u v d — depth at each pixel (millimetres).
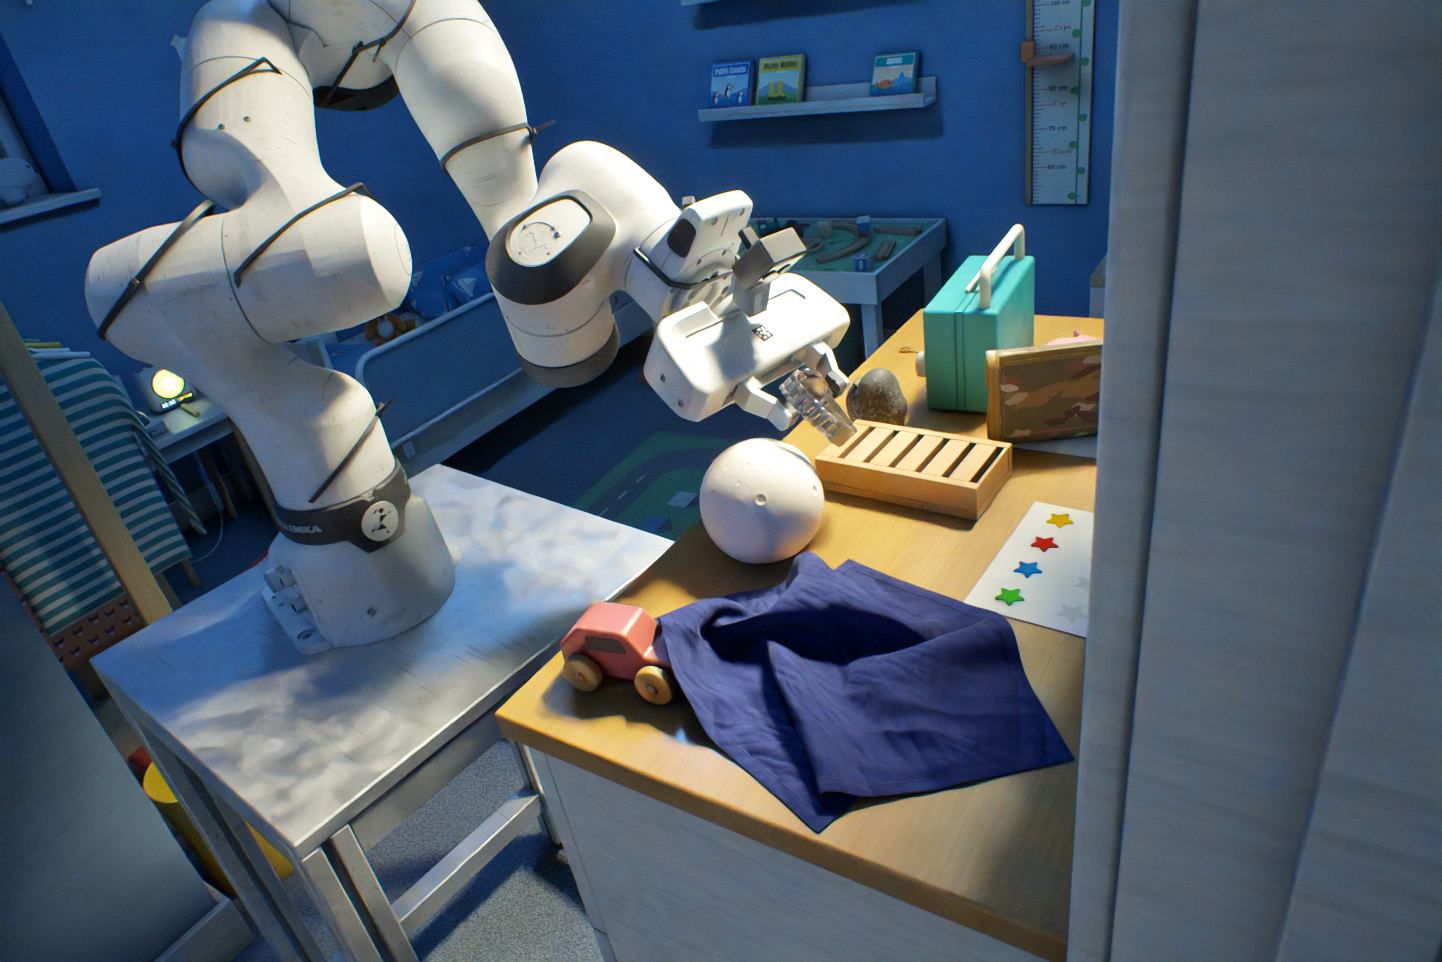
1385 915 223
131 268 704
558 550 959
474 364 2554
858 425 843
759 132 2908
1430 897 214
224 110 762
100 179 2392
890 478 762
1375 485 188
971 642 579
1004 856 465
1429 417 166
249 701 814
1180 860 265
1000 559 681
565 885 1426
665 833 598
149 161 2484
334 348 2747
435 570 903
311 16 844
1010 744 526
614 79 3096
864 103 2580
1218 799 247
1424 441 169
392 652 846
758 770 539
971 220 2684
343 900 702
